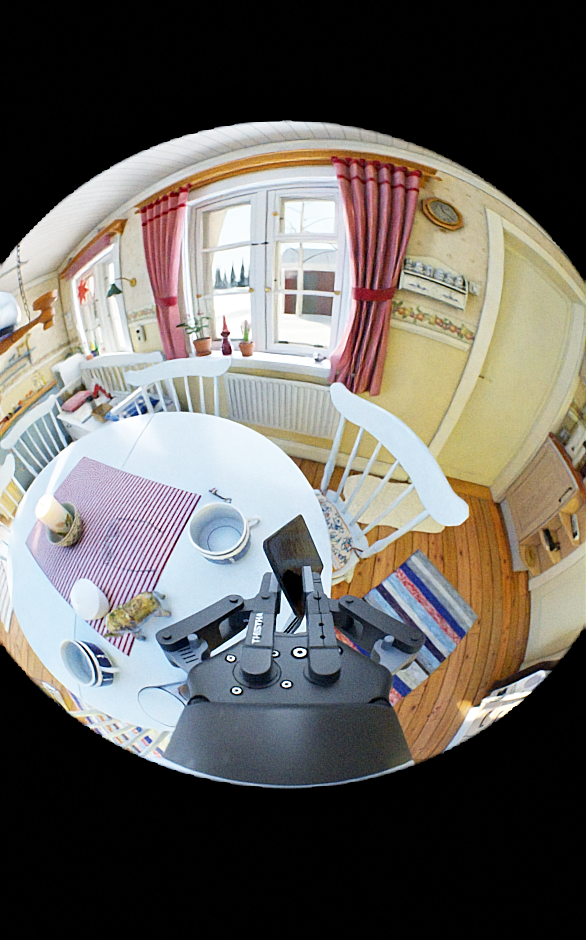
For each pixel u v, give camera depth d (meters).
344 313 0.967
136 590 0.345
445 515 0.389
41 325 0.977
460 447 1.362
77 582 0.259
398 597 0.922
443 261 0.522
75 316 1.232
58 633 0.159
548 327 0.417
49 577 0.273
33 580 0.232
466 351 0.802
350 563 0.710
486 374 0.930
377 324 0.839
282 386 1.288
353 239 0.549
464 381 0.902
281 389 1.312
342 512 0.873
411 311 0.795
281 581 0.126
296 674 0.052
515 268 0.319
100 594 0.275
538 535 0.721
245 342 1.158
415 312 0.790
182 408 1.786
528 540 0.790
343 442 1.525
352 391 1.111
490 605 0.719
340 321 1.006
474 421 1.179
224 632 0.092
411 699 0.398
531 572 0.652
